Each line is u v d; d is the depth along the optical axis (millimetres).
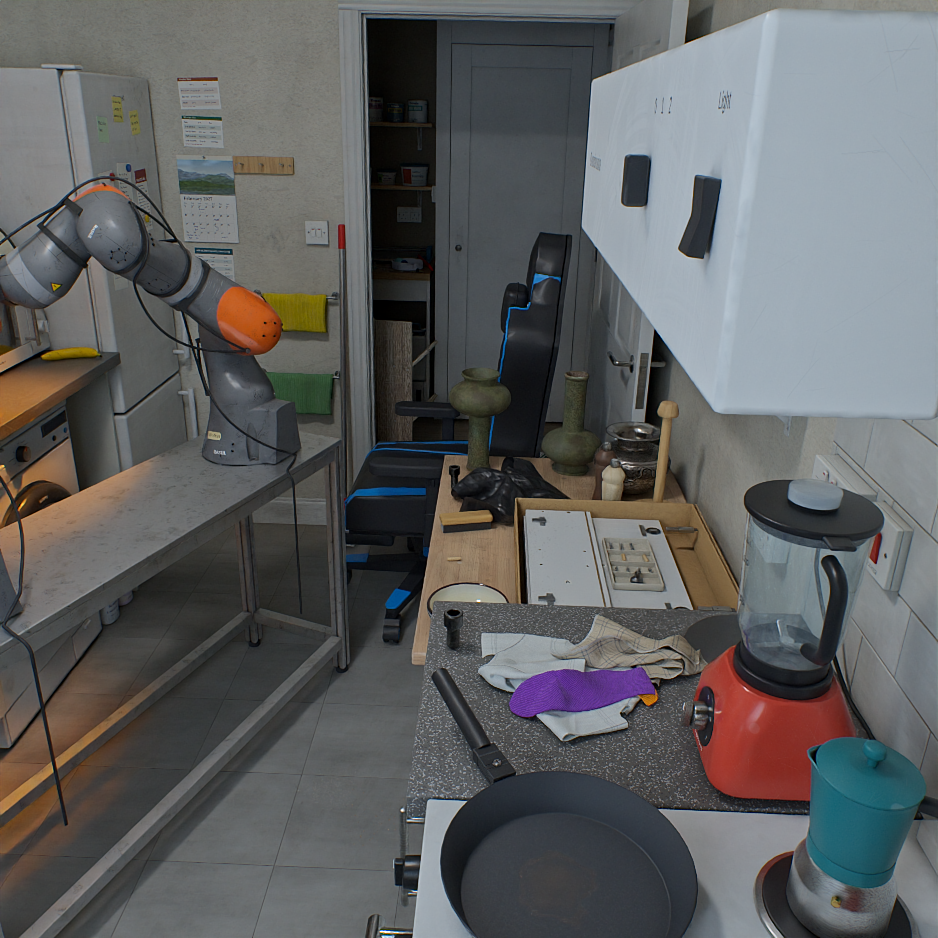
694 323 310
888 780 793
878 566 1106
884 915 828
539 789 987
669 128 369
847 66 241
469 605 1430
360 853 2079
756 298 266
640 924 854
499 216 4591
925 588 1023
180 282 2000
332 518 2545
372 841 2114
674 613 1421
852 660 1219
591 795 982
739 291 266
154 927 1878
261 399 2262
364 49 3060
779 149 250
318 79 3064
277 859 2056
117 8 2999
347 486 3666
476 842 941
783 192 254
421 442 3245
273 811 2197
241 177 3200
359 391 3487
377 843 2108
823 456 1286
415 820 1100
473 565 1884
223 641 2685
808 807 1025
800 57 240
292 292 3357
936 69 240
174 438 3425
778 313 268
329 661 2801
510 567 1880
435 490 2726
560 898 880
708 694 1074
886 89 243
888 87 242
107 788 2258
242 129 3136
